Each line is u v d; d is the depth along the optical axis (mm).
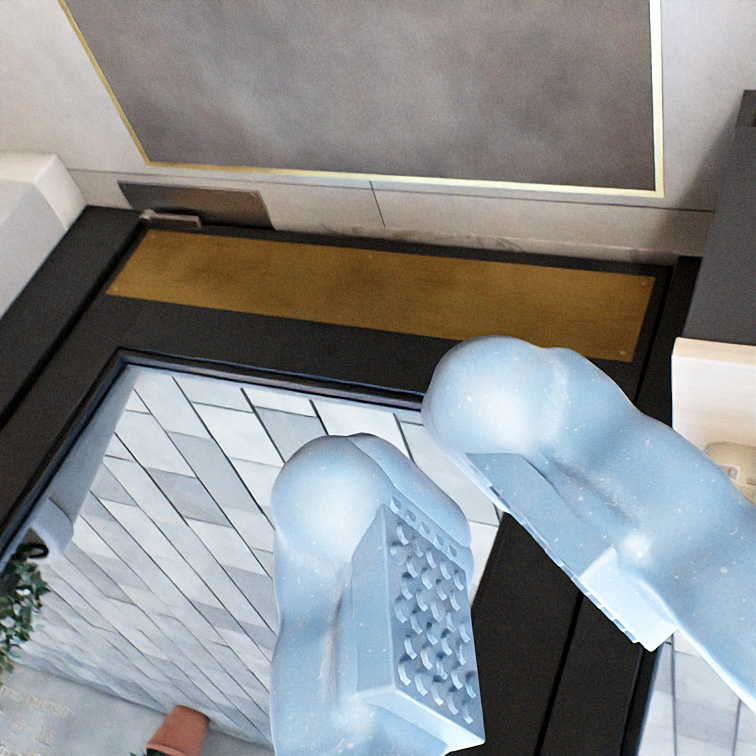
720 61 1179
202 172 1706
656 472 114
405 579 128
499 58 1286
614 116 1294
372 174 1550
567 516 116
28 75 1666
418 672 122
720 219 1068
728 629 100
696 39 1167
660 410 1287
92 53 1559
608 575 112
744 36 1142
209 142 1629
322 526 130
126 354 1644
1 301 1755
